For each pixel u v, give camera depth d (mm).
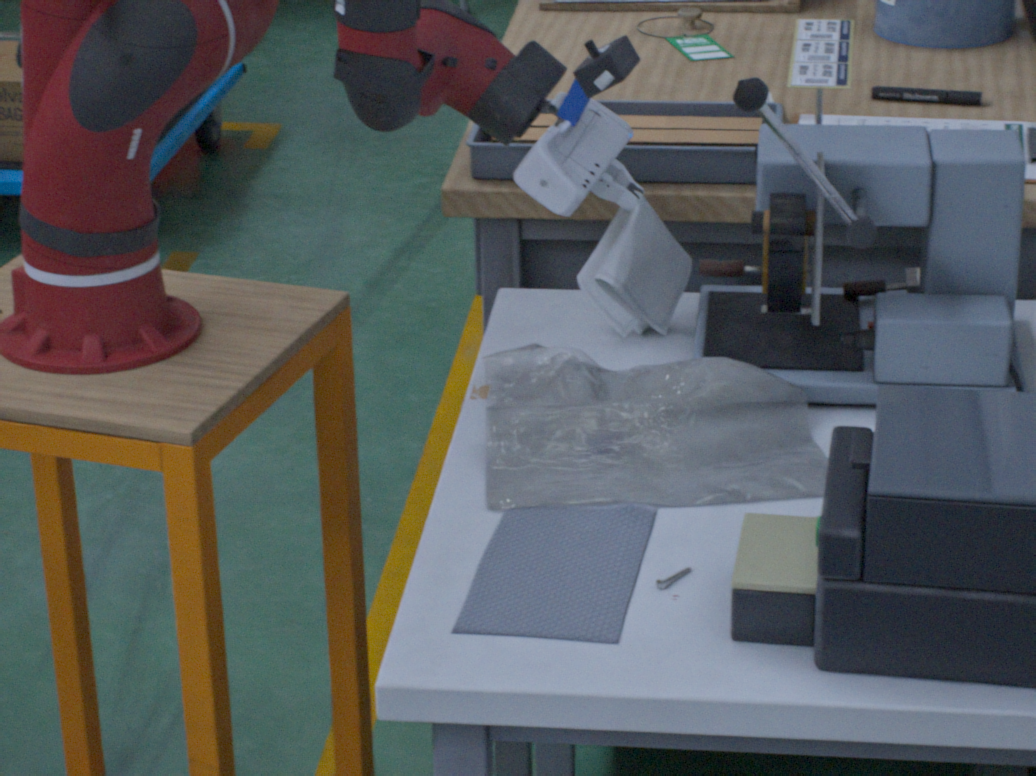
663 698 1853
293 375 2431
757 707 1847
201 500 2260
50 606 2821
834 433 1988
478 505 2159
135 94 2246
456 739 1925
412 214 5208
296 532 3830
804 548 1950
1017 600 1822
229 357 2382
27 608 3618
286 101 5996
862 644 1862
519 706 1870
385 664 1904
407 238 5070
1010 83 2991
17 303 2433
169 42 2245
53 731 3297
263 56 6374
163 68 2249
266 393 2374
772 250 2275
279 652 3482
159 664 3457
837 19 3283
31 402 2290
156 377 2339
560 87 3013
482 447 2271
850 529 1827
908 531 1813
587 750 3227
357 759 2755
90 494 3970
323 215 5212
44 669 3451
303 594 3640
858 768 3177
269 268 4920
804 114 2876
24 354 2371
